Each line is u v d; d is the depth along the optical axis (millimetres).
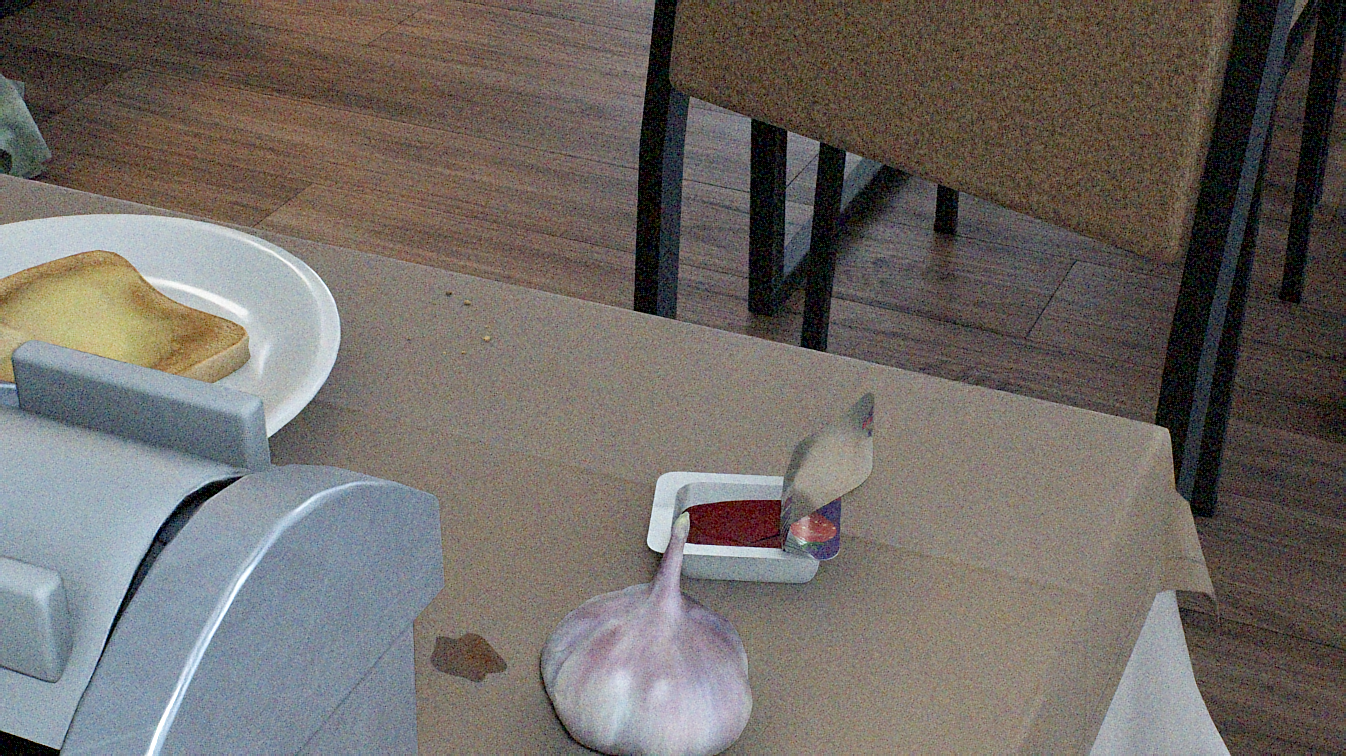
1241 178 1127
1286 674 1822
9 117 2575
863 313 2340
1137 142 1145
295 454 734
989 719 617
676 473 696
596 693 580
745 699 591
